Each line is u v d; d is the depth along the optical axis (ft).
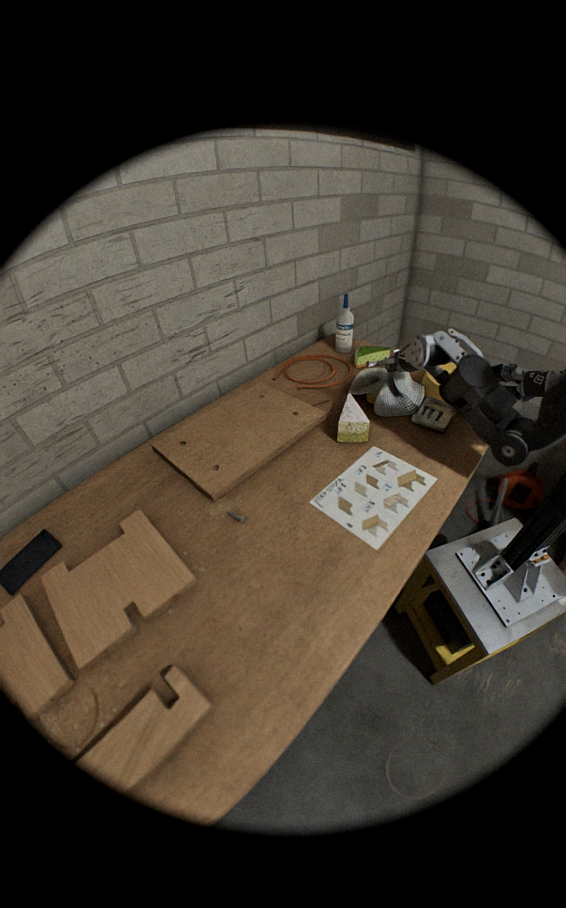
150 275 1.869
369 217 3.148
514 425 1.623
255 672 1.270
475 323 4.213
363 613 1.417
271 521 1.802
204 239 2.007
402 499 1.857
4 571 1.581
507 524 3.135
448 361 1.747
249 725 1.132
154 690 1.196
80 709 1.161
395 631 3.924
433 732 3.101
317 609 1.443
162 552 1.631
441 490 1.889
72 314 1.641
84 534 1.805
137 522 1.776
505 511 5.081
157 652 1.337
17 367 1.543
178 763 1.038
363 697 3.427
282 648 1.333
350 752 3.048
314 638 1.355
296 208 2.420
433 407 2.459
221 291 2.319
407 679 3.520
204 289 2.206
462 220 3.502
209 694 1.215
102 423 2.103
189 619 1.439
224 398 2.737
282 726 1.126
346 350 3.186
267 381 2.896
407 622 3.990
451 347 1.645
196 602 1.495
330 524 1.765
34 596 1.530
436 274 4.164
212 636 1.381
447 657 3.229
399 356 2.033
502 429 1.592
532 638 3.665
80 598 1.462
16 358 1.518
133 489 2.040
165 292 2.001
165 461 2.211
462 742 2.984
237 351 2.728
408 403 2.426
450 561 2.905
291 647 1.334
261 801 2.748
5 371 1.501
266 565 1.613
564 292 3.195
